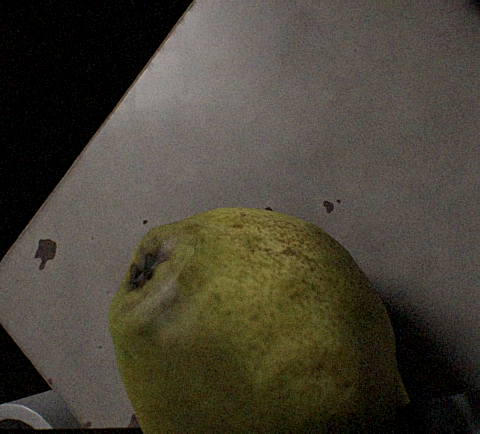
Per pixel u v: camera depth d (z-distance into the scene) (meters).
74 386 0.178
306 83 0.155
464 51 0.140
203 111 0.167
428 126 0.142
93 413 0.175
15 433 0.065
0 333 1.125
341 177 0.150
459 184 0.139
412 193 0.143
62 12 1.312
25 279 0.188
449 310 0.138
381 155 0.146
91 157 0.181
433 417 0.094
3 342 1.108
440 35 0.142
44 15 1.333
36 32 1.338
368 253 0.146
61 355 0.181
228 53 0.165
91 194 0.180
